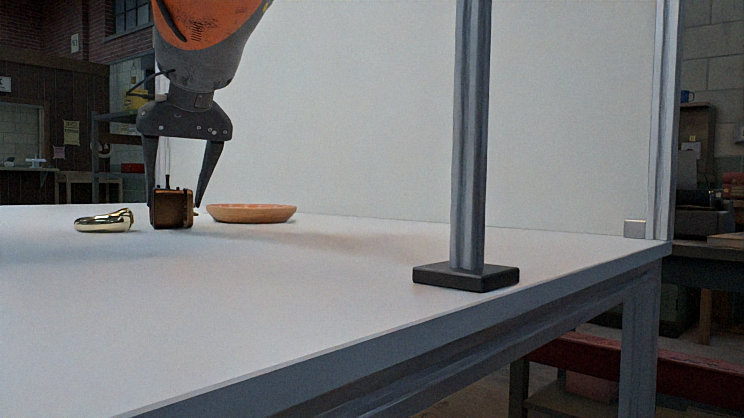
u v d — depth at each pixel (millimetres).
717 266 1352
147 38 8250
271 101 1343
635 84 823
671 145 768
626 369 795
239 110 1423
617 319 3202
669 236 780
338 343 257
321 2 1227
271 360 231
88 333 265
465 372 366
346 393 274
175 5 600
